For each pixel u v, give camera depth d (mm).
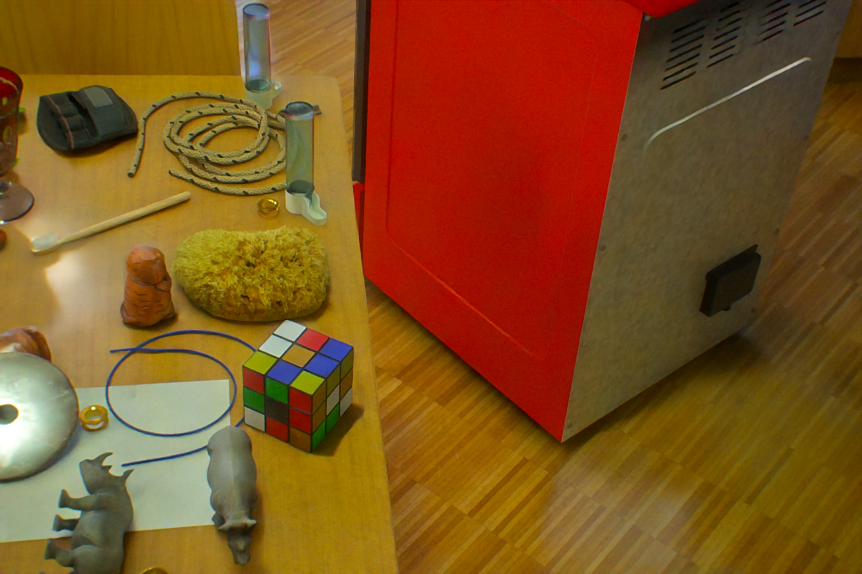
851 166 2872
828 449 2236
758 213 2189
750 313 2400
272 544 1088
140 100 1569
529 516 2082
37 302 1292
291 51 3093
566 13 1764
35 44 1660
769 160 2110
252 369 1138
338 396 1176
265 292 1270
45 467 1131
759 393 2326
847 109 3044
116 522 1058
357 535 1101
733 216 2134
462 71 1990
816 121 2999
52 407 1154
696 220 2055
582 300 1975
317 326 1291
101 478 1090
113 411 1185
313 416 1137
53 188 1430
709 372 2358
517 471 2151
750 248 2245
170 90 1589
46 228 1378
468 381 2301
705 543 2066
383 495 1134
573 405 2122
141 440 1165
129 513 1080
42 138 1492
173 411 1193
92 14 1648
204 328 1279
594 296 1973
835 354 2415
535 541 2046
